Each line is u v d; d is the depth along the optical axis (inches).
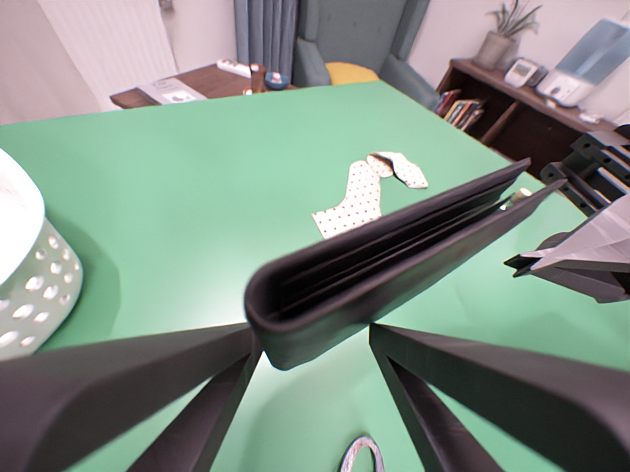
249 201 12.24
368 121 20.66
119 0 33.88
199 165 13.15
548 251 3.87
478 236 2.29
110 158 12.18
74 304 7.50
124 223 10.08
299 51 46.49
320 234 11.83
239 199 12.19
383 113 22.35
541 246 4.72
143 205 10.83
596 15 34.62
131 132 13.74
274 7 39.54
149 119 14.82
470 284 11.76
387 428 7.50
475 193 3.05
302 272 1.99
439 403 2.37
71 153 11.88
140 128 14.11
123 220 10.16
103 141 12.84
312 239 11.54
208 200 11.75
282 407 7.31
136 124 14.27
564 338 10.89
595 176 5.78
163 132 14.30
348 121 19.91
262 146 15.37
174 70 44.57
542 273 4.19
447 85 47.27
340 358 8.50
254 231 11.16
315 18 44.05
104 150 12.45
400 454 7.15
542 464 7.67
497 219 2.16
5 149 11.22
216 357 2.16
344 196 13.94
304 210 12.62
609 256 3.54
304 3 44.14
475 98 50.76
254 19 39.33
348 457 6.67
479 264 12.73
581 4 35.23
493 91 47.83
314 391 7.73
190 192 11.84
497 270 12.72
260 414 7.10
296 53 49.48
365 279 2.50
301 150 15.96
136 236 9.83
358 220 12.80
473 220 3.08
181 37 44.31
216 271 9.59
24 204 7.99
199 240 10.30
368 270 2.23
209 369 2.04
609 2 33.24
